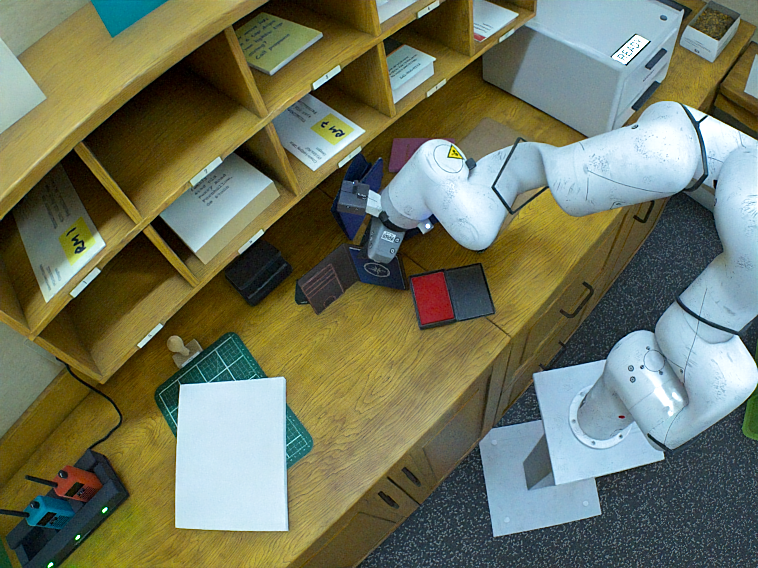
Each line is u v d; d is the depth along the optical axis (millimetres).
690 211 2032
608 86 960
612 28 991
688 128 477
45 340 540
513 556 1529
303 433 897
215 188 738
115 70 445
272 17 714
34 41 538
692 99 1154
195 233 703
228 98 644
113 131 657
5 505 884
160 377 988
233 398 928
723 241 452
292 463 873
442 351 939
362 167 1060
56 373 910
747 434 1549
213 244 707
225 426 904
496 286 985
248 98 590
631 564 1444
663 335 586
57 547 785
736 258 444
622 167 494
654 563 1429
